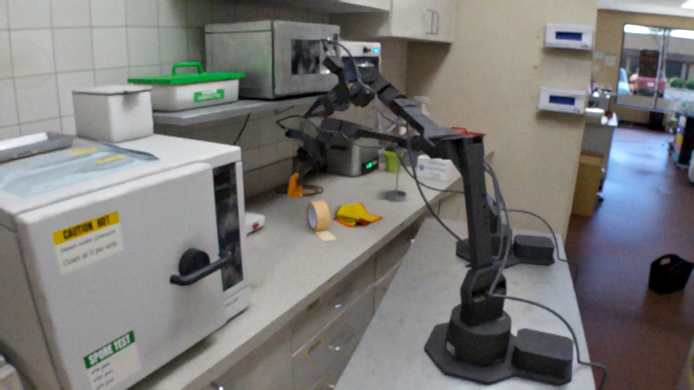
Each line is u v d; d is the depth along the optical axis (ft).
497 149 8.657
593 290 9.172
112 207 1.941
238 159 2.818
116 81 3.728
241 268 3.016
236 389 2.938
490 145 8.707
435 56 8.786
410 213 5.124
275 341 3.265
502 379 2.676
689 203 14.942
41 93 3.152
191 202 2.364
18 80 2.968
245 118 5.287
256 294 3.376
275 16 5.403
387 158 6.709
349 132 4.600
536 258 4.253
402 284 3.863
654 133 30.448
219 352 2.693
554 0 7.407
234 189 2.829
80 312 1.860
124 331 2.090
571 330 2.650
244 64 4.087
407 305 3.541
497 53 8.171
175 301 2.368
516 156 8.504
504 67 8.177
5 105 2.916
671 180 17.964
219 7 4.598
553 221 8.450
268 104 3.947
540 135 8.171
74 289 1.821
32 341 1.932
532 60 7.888
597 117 17.527
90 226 1.854
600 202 14.900
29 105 3.084
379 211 5.170
